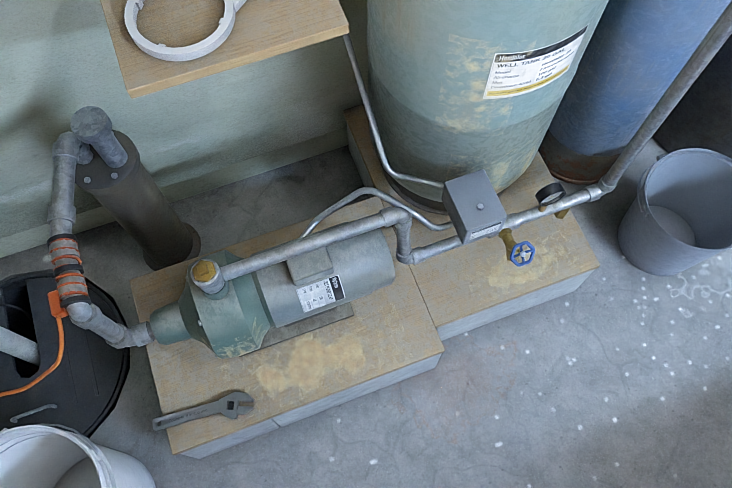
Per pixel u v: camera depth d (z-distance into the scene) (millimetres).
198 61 866
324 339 1386
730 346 1568
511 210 1496
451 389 1532
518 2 828
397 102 1132
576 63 1061
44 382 1547
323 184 1737
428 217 1491
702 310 1601
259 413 1329
